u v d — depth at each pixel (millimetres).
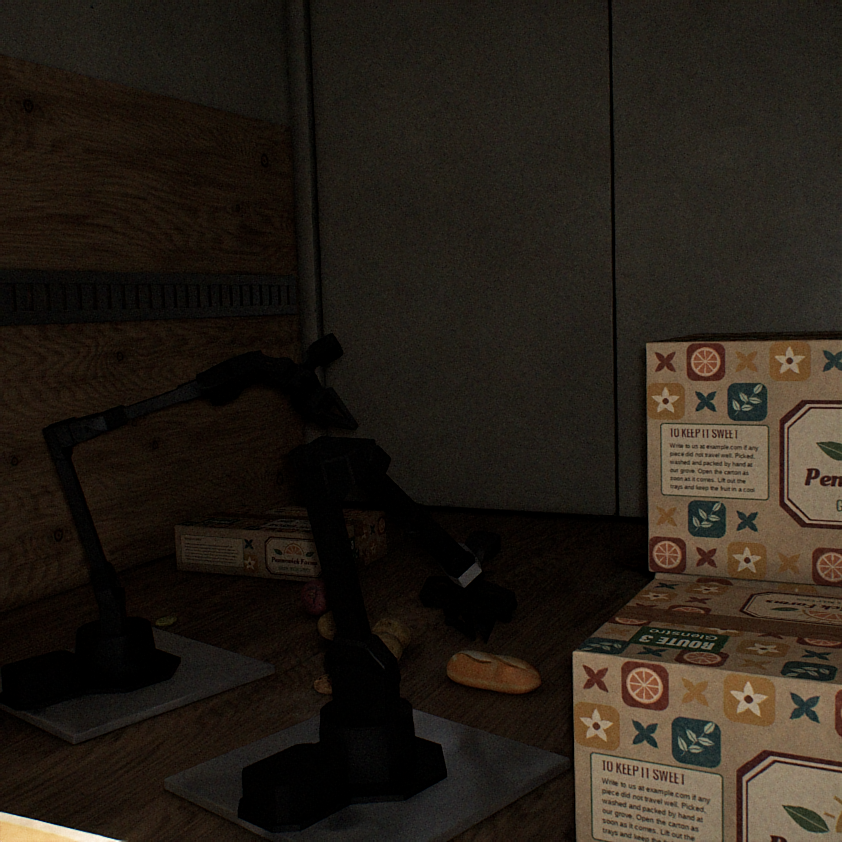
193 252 2874
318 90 3292
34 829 290
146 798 1391
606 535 2850
